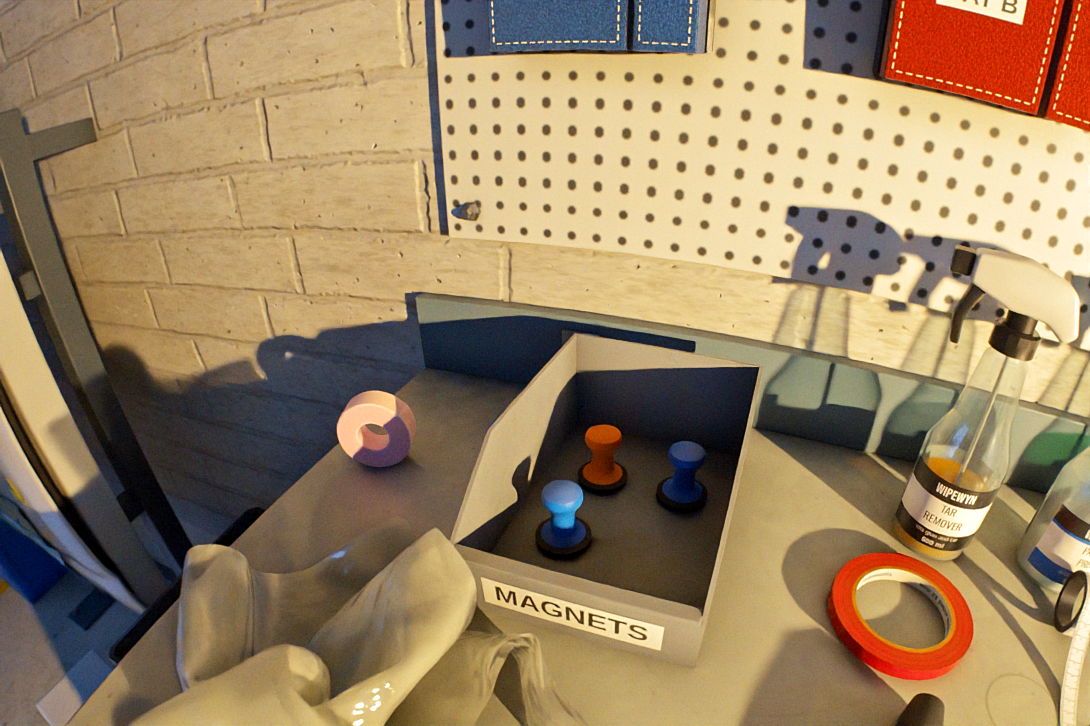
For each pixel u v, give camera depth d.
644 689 0.347
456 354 0.637
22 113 0.605
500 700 0.336
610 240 0.513
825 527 0.469
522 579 0.350
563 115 0.451
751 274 0.509
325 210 0.591
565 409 0.526
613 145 0.457
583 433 0.556
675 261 0.523
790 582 0.420
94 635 1.282
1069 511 0.375
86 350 0.690
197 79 0.517
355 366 0.725
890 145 0.390
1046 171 0.357
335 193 0.574
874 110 0.378
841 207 0.434
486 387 0.628
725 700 0.341
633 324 0.556
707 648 0.372
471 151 0.493
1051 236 0.384
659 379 0.512
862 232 0.440
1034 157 0.354
